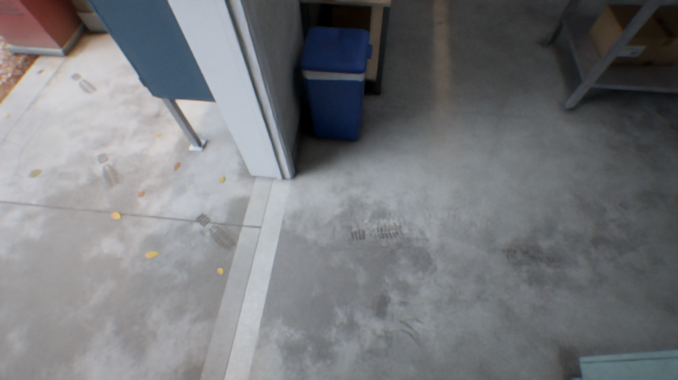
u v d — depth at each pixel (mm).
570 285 1583
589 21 2192
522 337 1474
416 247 1682
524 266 1630
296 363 1433
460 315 1522
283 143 1608
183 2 1014
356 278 1608
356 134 1952
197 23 1073
